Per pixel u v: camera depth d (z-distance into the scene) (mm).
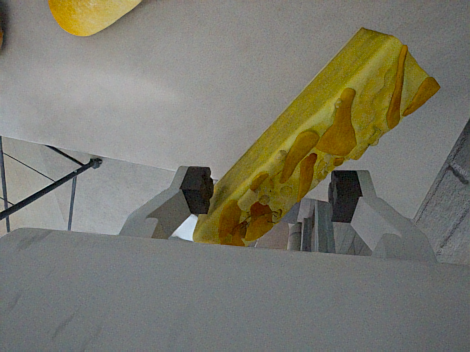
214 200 128
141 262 79
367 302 63
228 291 70
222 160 302
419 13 195
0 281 80
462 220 285
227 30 235
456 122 222
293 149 95
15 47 303
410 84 81
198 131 292
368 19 204
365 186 101
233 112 271
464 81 207
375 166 258
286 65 236
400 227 86
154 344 63
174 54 258
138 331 65
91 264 80
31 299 75
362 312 62
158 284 73
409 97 83
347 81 83
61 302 73
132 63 274
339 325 61
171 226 117
